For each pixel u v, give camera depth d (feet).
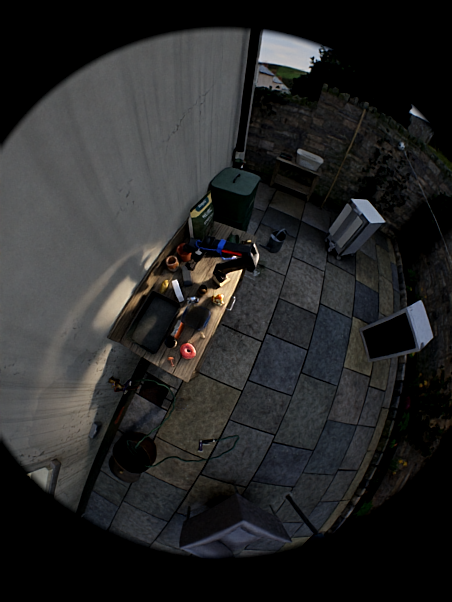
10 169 0.569
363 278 7.895
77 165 1.227
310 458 4.589
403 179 5.952
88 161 1.322
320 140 7.153
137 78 1.006
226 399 5.553
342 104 4.664
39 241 1.221
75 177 1.290
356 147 6.345
